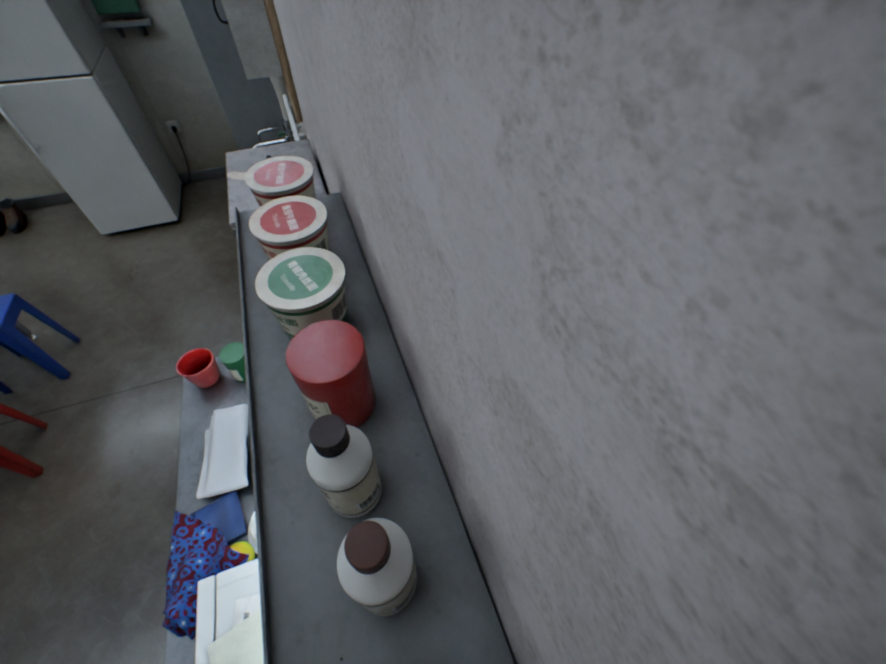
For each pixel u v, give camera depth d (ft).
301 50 2.705
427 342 1.160
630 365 0.335
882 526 0.195
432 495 1.440
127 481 6.448
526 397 0.566
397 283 1.400
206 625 2.321
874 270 0.172
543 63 0.339
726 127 0.212
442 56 0.532
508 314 0.550
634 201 0.284
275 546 1.340
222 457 3.639
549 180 0.375
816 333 0.198
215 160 11.865
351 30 1.030
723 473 0.273
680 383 0.288
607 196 0.308
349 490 1.175
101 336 8.343
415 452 1.542
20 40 7.439
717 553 0.298
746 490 0.259
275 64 6.865
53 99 8.137
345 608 1.231
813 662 0.250
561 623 0.681
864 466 0.195
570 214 0.358
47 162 8.840
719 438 0.268
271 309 1.621
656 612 0.397
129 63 9.722
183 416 4.118
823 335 0.195
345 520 1.389
